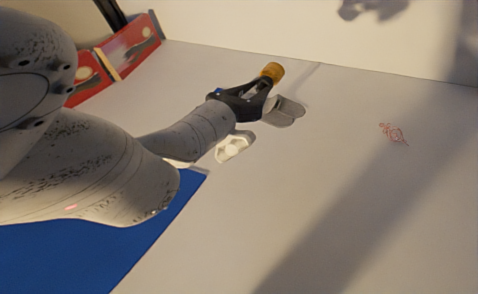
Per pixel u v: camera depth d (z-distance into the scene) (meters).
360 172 0.830
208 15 1.152
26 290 0.665
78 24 1.493
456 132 0.950
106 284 0.646
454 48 1.036
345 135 0.922
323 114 0.982
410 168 0.846
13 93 0.172
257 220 0.721
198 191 0.769
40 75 0.177
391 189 0.797
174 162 0.474
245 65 1.155
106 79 1.030
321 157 0.861
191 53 1.198
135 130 0.905
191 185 0.777
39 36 0.173
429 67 1.102
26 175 0.265
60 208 0.302
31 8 1.474
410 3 0.969
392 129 0.947
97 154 0.290
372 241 0.697
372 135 0.926
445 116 0.999
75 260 0.679
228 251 0.669
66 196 0.291
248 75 1.113
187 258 0.661
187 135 0.474
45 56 0.176
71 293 0.648
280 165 0.837
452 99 1.061
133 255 0.670
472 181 0.825
